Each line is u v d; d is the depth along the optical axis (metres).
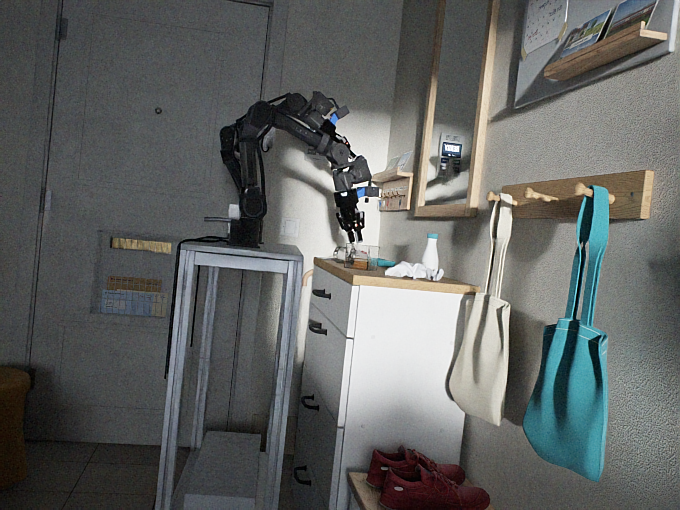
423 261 2.033
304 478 2.267
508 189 1.701
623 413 1.169
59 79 2.896
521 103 1.689
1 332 2.904
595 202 1.210
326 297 2.105
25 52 2.868
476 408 1.597
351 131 3.120
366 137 3.133
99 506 2.383
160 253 2.879
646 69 1.202
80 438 2.980
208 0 2.985
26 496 2.402
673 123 1.113
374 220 3.158
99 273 2.961
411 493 1.511
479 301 1.673
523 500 1.498
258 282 3.066
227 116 3.022
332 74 3.093
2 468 2.396
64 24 2.887
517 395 1.578
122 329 2.986
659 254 1.116
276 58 3.033
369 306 1.787
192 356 3.046
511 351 1.633
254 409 3.104
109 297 2.929
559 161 1.488
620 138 1.262
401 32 3.115
